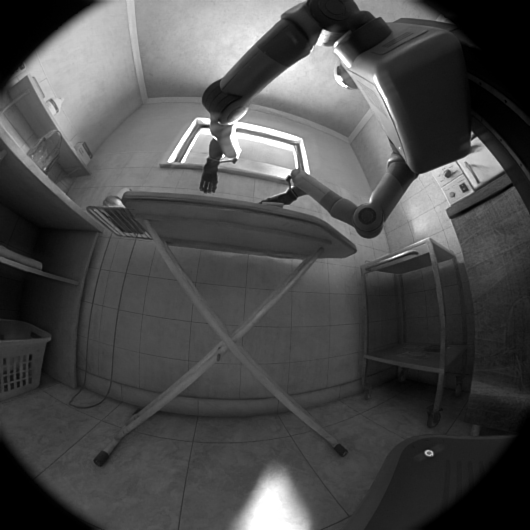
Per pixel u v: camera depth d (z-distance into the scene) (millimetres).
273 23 443
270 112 1365
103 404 378
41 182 216
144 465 193
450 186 317
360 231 396
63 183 585
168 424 424
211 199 400
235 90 207
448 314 577
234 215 444
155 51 556
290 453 341
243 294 760
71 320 457
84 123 538
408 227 940
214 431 446
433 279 720
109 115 732
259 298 772
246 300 755
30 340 227
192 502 123
